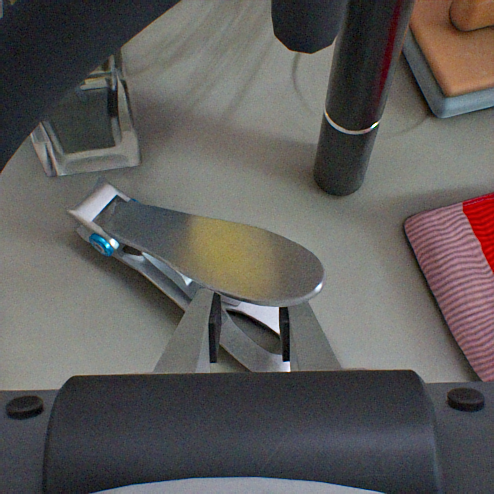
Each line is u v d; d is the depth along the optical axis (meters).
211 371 0.260
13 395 0.133
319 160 0.279
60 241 0.281
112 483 0.098
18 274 0.275
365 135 0.255
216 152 0.299
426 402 0.103
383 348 0.264
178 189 0.291
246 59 0.319
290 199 0.290
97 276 0.275
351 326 0.268
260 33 0.326
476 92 0.299
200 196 0.290
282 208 0.288
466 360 0.263
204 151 0.299
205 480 0.053
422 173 0.296
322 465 0.098
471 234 0.274
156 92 0.311
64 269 0.276
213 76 0.315
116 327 0.266
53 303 0.270
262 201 0.289
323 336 0.183
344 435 0.100
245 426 0.101
